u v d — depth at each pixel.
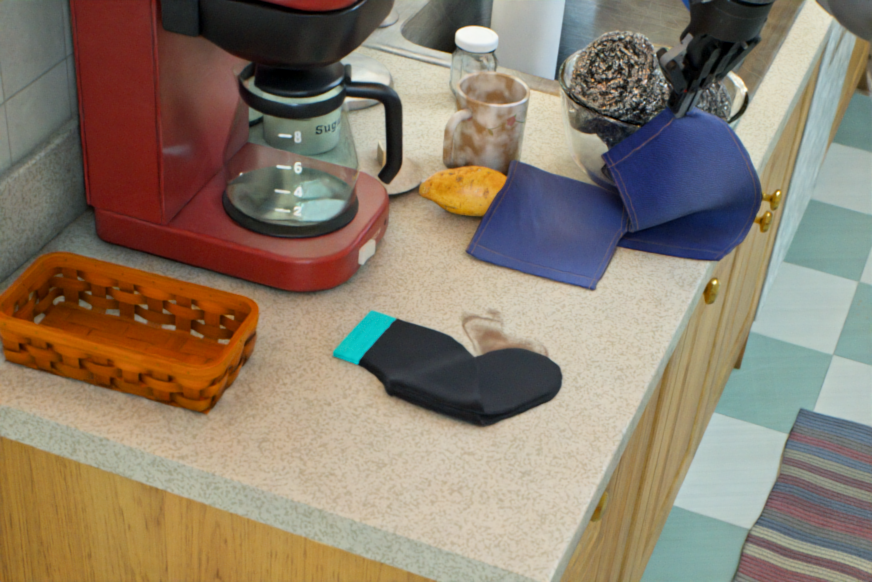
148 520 1.407
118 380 1.396
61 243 1.581
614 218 1.684
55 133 1.545
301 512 1.326
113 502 1.409
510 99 1.743
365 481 1.346
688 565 2.661
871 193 3.678
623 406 1.456
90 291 1.523
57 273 1.484
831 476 2.866
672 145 1.612
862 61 3.777
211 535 1.388
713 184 1.637
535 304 1.570
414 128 1.822
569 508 1.342
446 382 1.440
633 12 2.226
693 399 2.389
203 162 1.580
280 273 1.526
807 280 3.370
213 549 1.399
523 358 1.488
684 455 2.594
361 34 1.404
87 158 1.519
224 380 1.390
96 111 1.478
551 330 1.539
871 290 3.361
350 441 1.385
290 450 1.368
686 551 2.687
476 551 1.292
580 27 2.267
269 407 1.411
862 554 2.712
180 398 1.386
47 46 1.487
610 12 2.238
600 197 1.703
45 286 1.478
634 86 1.604
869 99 4.048
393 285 1.575
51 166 1.537
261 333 1.495
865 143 3.864
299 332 1.501
